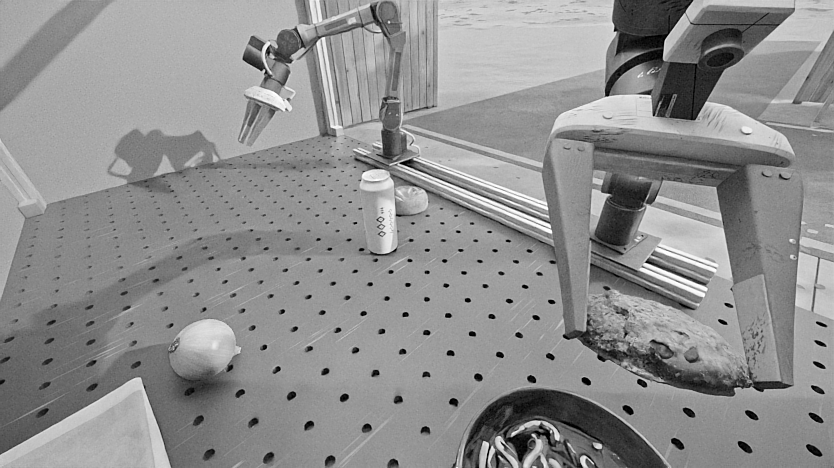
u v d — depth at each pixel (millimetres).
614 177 567
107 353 494
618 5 220
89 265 684
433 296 573
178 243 743
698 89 185
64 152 927
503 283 594
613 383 427
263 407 416
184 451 375
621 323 159
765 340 148
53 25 828
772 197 173
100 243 754
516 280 600
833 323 495
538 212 782
